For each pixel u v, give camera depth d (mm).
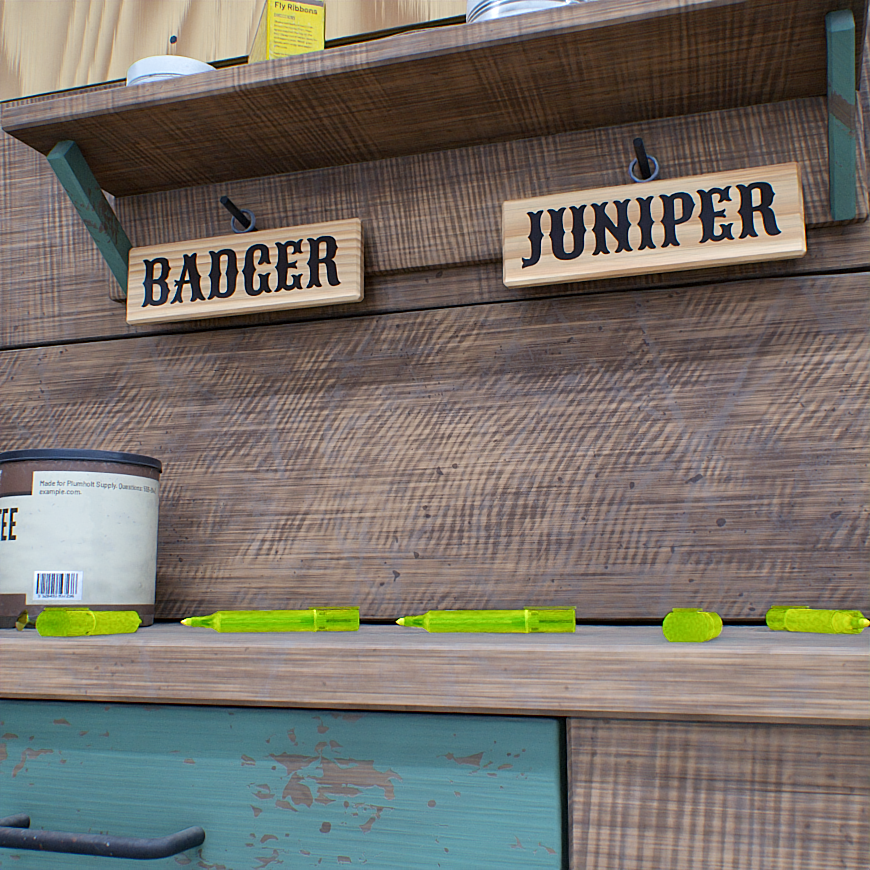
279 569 981
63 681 571
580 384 915
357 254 937
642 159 853
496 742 508
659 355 897
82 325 1097
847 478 833
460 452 942
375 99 873
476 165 954
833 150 791
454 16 1010
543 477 914
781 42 785
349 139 948
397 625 920
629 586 876
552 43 786
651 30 769
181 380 1047
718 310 886
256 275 965
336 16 1053
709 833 473
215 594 999
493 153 950
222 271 978
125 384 1067
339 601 957
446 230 954
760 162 871
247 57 1085
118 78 1130
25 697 581
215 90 862
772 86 852
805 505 841
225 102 878
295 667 529
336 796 530
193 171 1018
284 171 1018
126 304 1084
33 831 541
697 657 468
